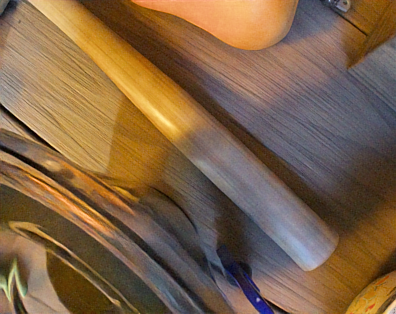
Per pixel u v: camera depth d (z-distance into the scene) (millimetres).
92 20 189
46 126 202
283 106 215
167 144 207
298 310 203
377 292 158
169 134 188
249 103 213
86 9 192
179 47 213
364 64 199
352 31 225
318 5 225
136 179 203
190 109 186
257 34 173
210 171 187
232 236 204
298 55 219
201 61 213
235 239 204
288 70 217
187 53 213
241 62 215
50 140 201
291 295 203
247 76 215
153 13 214
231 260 157
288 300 203
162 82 187
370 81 210
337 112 217
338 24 224
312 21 223
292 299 203
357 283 207
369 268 209
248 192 184
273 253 205
